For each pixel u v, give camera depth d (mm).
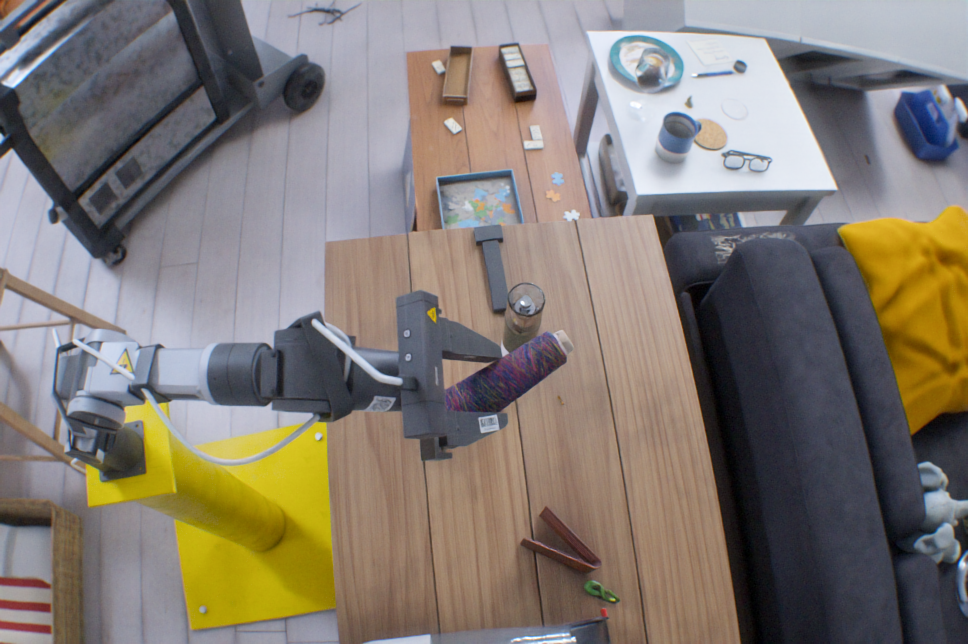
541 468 987
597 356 1063
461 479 980
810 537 882
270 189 2124
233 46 1977
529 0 2542
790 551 930
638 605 899
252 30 2476
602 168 2017
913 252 1237
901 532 901
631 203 1504
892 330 1230
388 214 2080
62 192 1642
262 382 558
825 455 910
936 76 1734
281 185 2130
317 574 1612
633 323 1088
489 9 2512
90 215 1801
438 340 579
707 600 899
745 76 1594
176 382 577
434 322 579
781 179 1448
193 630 1544
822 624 830
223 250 2026
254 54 2036
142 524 1659
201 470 1120
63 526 1521
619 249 1147
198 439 1768
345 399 571
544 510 903
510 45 1743
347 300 1102
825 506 881
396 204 2096
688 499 965
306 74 2127
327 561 1627
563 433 1010
